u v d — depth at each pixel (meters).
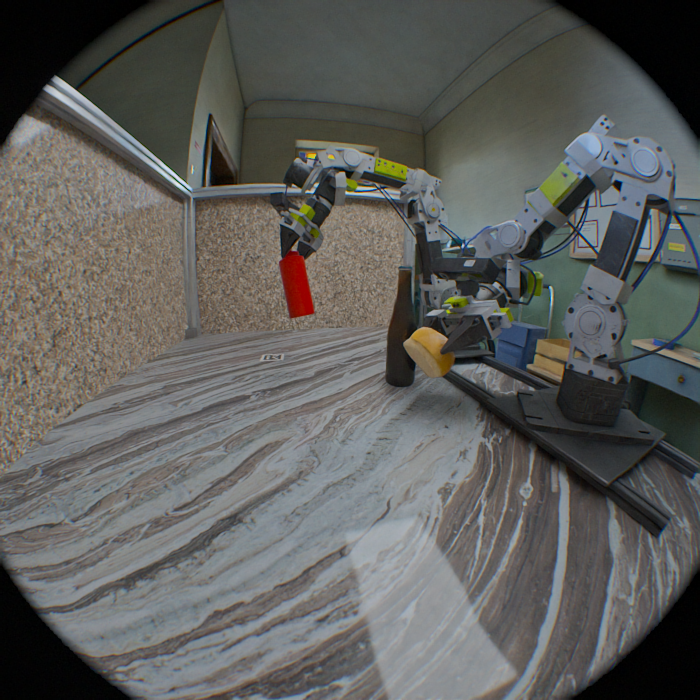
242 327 1.056
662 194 0.143
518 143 1.602
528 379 0.509
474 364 0.657
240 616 0.120
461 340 0.343
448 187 2.720
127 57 0.725
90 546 0.131
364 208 1.024
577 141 0.214
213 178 2.266
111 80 0.777
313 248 0.622
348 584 0.153
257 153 2.650
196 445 0.308
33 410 0.236
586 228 1.245
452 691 0.069
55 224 0.263
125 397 0.422
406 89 2.158
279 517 0.213
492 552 0.168
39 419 0.247
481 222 2.291
